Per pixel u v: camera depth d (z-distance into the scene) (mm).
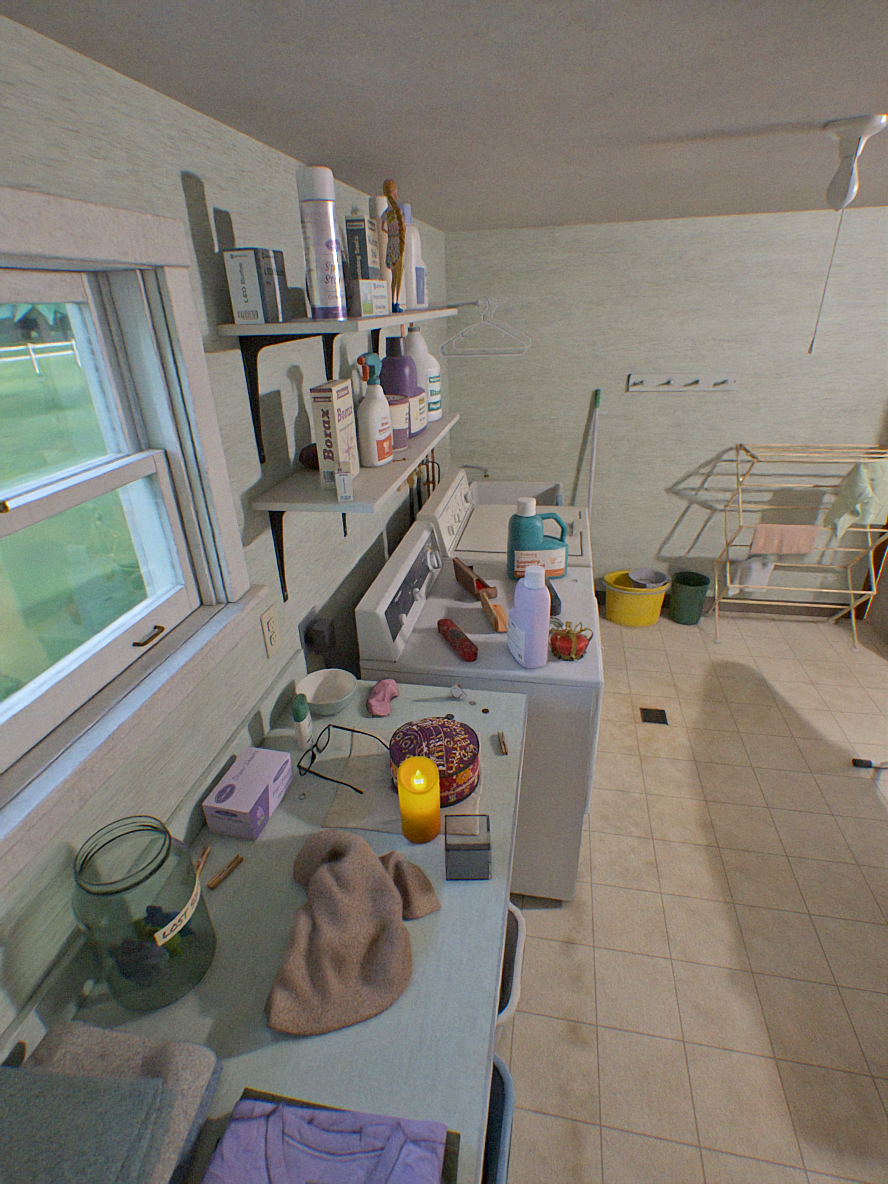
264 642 1405
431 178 1707
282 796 1221
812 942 1842
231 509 1196
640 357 3201
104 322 994
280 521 1400
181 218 1021
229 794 1136
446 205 2212
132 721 905
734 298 3001
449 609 1941
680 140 1383
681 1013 1675
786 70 959
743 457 3326
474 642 1750
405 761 1092
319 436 1310
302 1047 812
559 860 1884
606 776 2505
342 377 1803
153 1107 653
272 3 683
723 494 3435
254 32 754
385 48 817
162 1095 665
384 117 1123
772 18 771
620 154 1500
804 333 3010
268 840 1128
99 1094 665
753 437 3270
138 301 975
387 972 881
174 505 1123
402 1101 753
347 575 1946
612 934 1888
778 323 3012
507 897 1003
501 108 1097
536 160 1531
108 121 850
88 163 820
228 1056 805
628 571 3721
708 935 1874
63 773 794
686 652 3339
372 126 1178
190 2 674
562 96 1043
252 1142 678
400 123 1165
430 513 2274
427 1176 643
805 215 2800
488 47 826
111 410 1036
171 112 980
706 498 3463
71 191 795
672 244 2950
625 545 3683
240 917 988
